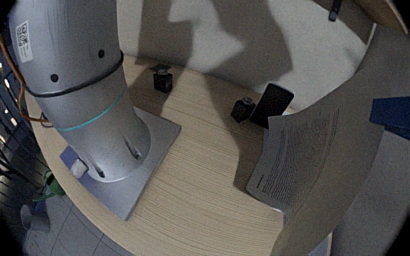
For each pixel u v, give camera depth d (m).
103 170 0.152
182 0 0.308
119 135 0.147
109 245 0.507
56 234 0.312
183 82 0.410
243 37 0.345
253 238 0.152
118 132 0.144
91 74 0.080
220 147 0.269
